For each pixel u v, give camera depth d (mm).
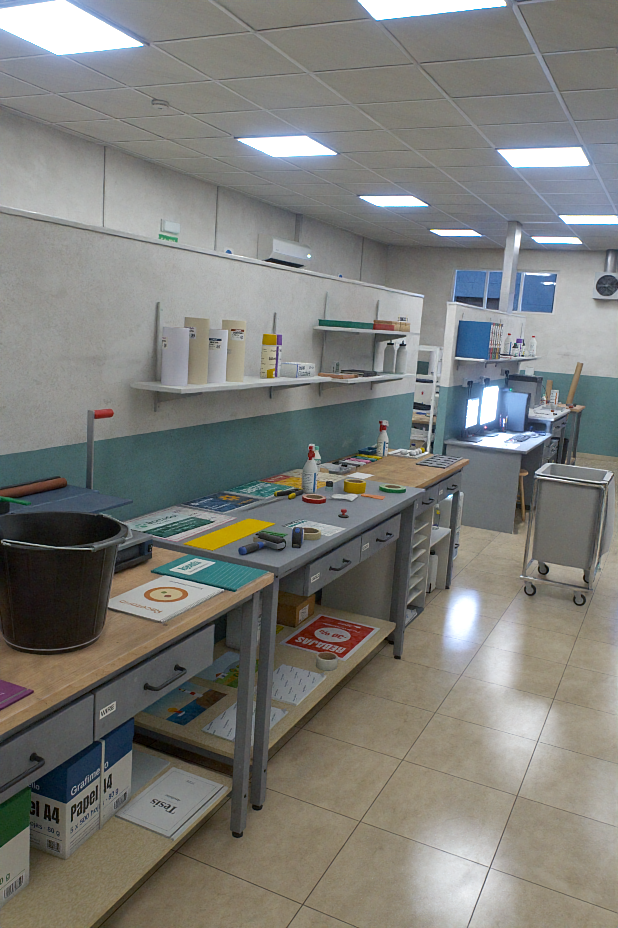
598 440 11415
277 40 3711
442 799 2832
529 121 4790
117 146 6372
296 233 9519
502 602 4987
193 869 2385
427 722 3385
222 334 3049
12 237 2278
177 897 2266
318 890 2333
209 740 2784
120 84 4604
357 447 5020
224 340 3061
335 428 4650
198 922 2178
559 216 8233
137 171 6767
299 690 3189
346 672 3422
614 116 4565
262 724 2633
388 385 5392
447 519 5567
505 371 8669
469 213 8552
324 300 4267
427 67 3943
